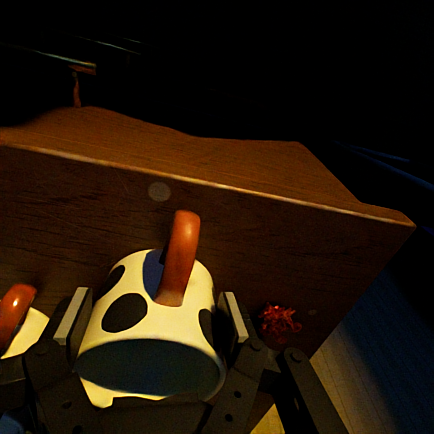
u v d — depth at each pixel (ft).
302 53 2.729
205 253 0.644
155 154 0.687
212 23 2.548
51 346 0.352
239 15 2.525
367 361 1.848
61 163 0.499
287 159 0.940
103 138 0.688
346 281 0.729
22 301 0.557
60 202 0.545
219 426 0.281
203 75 2.415
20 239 0.589
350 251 0.668
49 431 0.253
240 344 0.430
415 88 2.980
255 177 0.729
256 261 0.668
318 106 3.030
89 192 0.536
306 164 0.948
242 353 0.394
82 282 0.673
